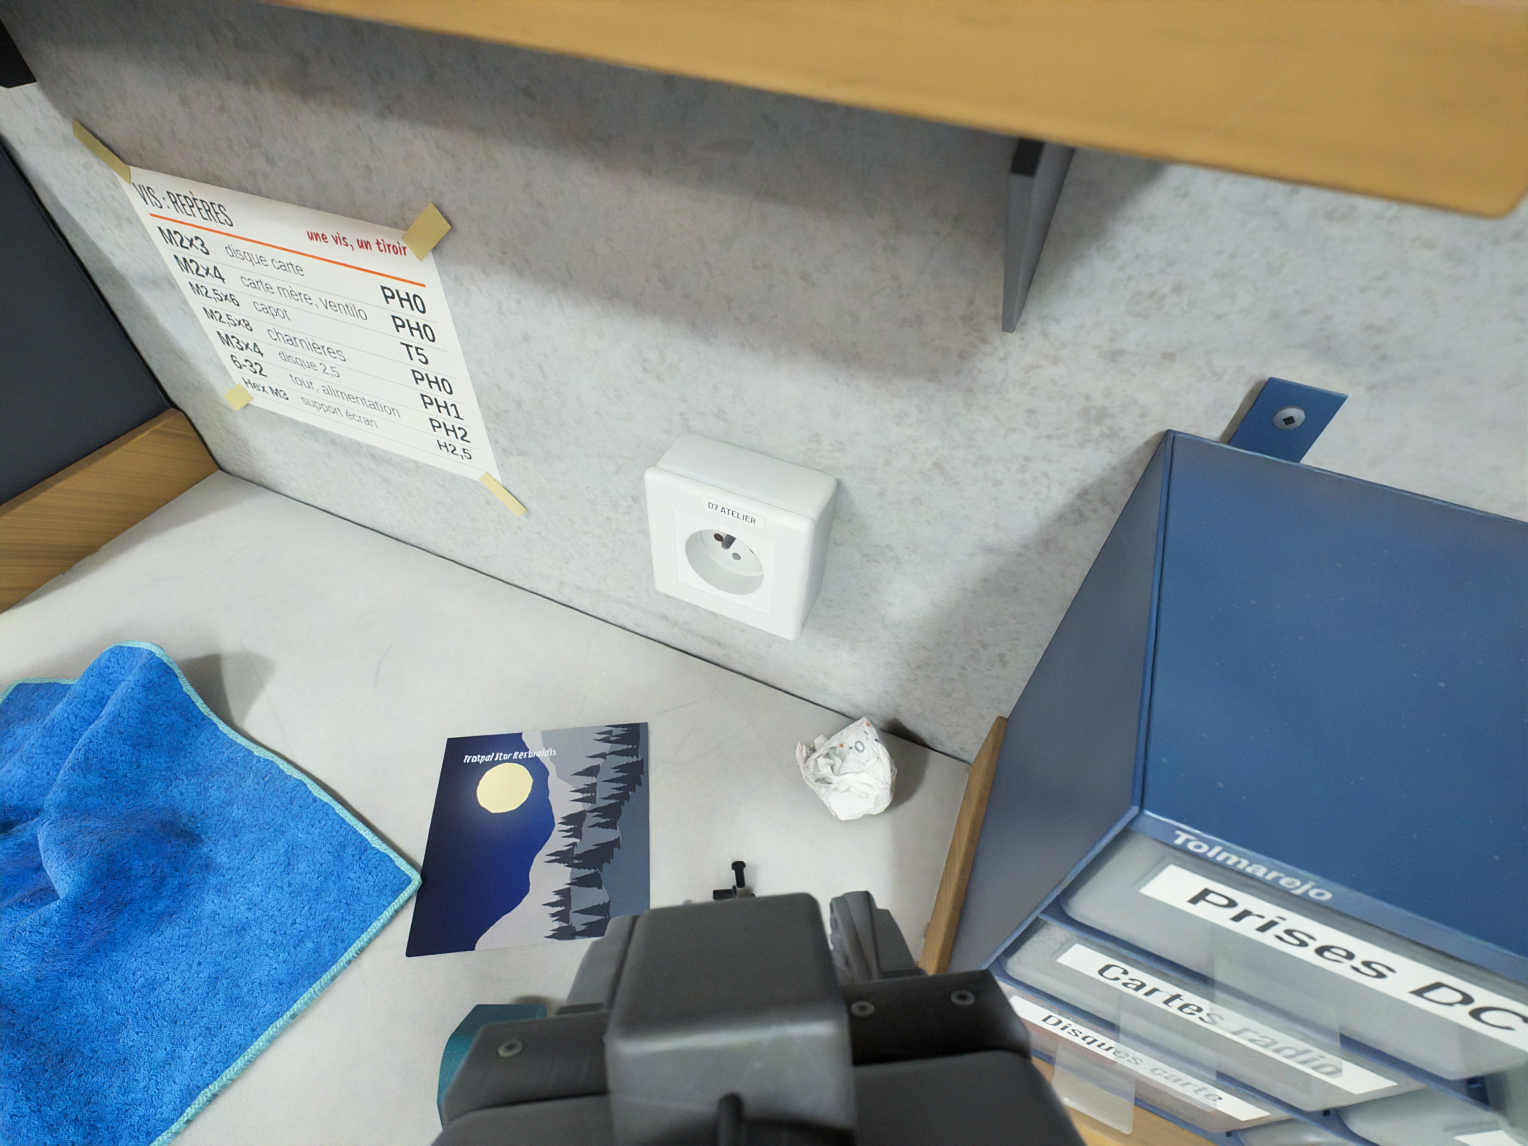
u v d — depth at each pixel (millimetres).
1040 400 267
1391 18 68
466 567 521
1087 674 240
